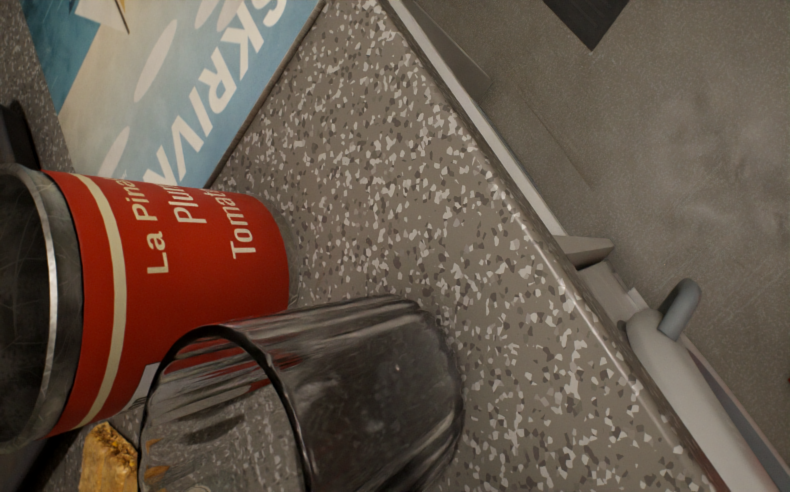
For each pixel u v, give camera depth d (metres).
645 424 0.158
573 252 0.461
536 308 0.177
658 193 0.949
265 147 0.249
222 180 0.265
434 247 0.199
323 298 0.227
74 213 0.151
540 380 0.176
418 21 0.793
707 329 0.900
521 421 0.179
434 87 0.203
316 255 0.230
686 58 0.934
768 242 0.859
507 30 1.116
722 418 0.390
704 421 0.386
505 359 0.183
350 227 0.221
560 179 1.044
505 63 1.115
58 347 0.139
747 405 0.866
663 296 0.938
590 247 0.604
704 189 0.911
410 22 0.647
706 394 0.408
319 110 0.232
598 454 0.165
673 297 0.584
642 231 0.961
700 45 0.923
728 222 0.890
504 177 0.197
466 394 0.190
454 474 0.191
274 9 0.243
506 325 0.183
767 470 0.615
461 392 0.191
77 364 0.146
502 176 0.194
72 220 0.150
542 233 0.186
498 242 0.186
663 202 0.944
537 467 0.175
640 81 0.972
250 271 0.206
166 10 0.287
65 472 0.333
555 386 0.173
